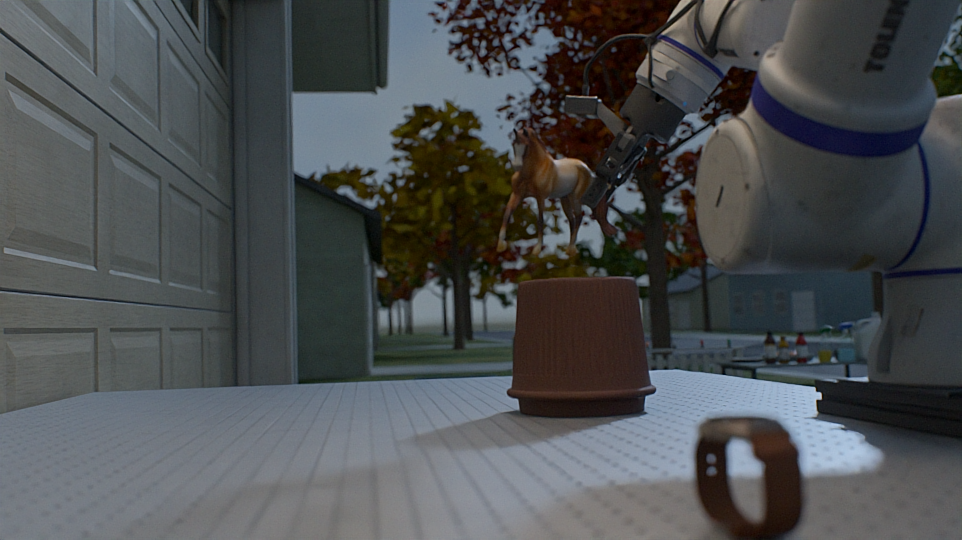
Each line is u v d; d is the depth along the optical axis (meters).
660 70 1.108
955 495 0.574
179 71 2.983
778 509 0.453
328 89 8.241
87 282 1.997
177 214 2.897
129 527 0.555
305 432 1.039
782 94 0.792
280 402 1.482
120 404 1.547
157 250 2.645
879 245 0.858
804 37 0.770
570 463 0.751
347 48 7.051
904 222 0.846
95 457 0.881
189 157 3.113
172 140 2.872
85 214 1.996
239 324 3.915
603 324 1.117
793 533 0.467
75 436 1.072
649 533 0.498
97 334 2.059
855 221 0.836
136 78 2.444
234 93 3.979
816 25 0.754
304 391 1.728
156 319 2.597
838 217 0.830
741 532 0.474
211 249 3.464
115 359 2.195
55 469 0.809
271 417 1.231
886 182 0.815
